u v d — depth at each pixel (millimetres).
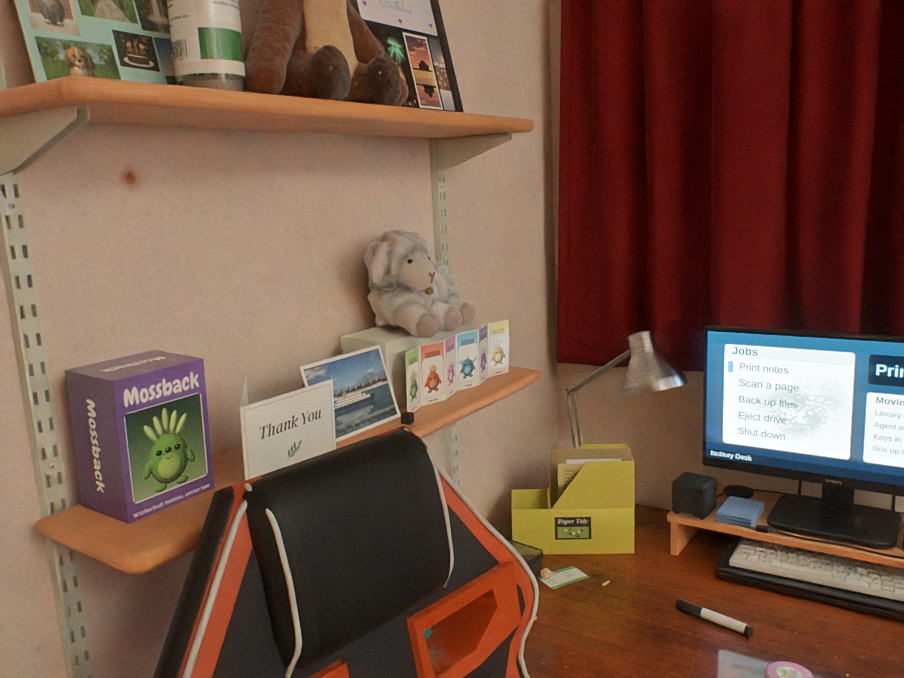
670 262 1675
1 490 844
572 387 1796
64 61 805
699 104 1616
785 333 1457
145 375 836
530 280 1811
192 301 1033
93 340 921
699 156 1636
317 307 1231
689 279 1690
